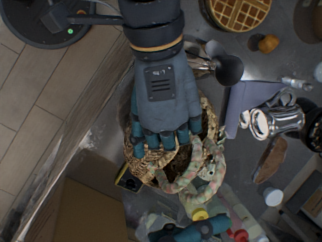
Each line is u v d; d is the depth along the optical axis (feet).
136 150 1.156
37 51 4.653
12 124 5.012
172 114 0.985
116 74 2.584
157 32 0.804
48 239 1.772
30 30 3.876
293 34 2.375
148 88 0.959
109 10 4.646
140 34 0.816
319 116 2.468
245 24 2.132
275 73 2.478
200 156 1.350
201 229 0.721
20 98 4.876
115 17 0.873
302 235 6.259
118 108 2.308
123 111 2.326
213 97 2.442
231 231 2.212
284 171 2.924
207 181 2.762
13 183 5.433
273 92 2.507
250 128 2.637
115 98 2.272
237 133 2.628
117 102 2.287
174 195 2.744
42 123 5.118
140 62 0.950
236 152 2.705
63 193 2.186
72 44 4.449
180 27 0.838
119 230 2.226
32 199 4.194
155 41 0.833
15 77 4.731
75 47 4.754
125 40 3.539
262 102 2.495
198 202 1.428
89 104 3.139
